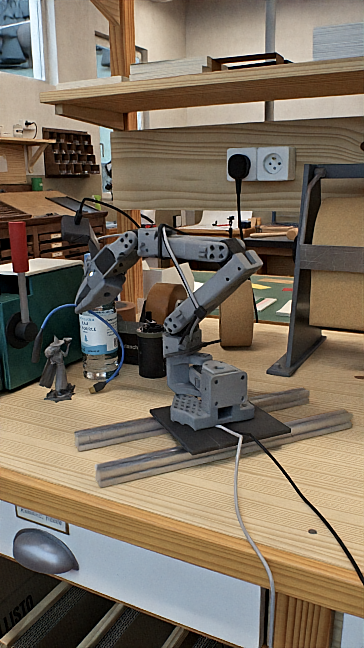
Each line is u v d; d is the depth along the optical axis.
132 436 0.721
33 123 3.980
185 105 1.170
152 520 0.552
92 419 0.790
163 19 5.424
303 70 0.843
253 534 0.526
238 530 0.533
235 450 0.676
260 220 5.800
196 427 0.686
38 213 3.457
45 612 0.955
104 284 0.763
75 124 4.443
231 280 0.661
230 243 0.670
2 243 3.459
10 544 0.707
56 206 3.716
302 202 0.951
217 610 0.571
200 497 0.591
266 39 1.097
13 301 0.869
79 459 0.676
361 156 1.054
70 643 0.958
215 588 0.565
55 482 0.625
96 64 4.667
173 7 5.564
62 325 0.981
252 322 1.053
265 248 3.124
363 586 0.457
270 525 0.540
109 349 0.926
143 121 5.438
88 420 0.787
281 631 0.538
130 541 0.569
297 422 0.722
